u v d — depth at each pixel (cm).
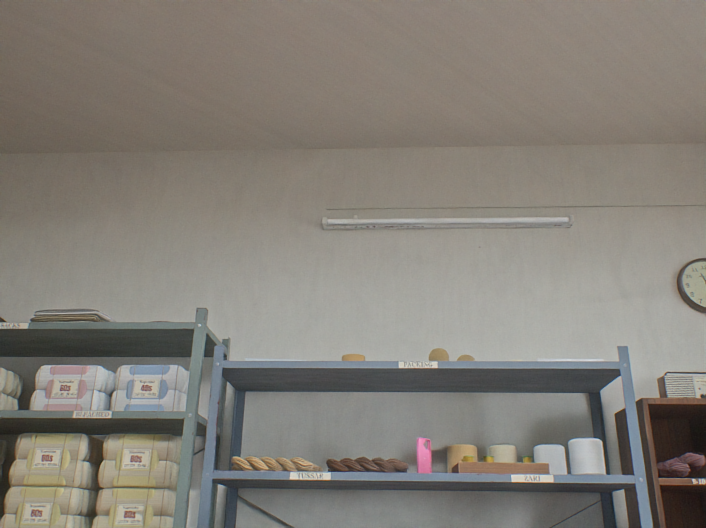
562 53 287.4
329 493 293.9
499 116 330.3
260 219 346.1
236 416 307.2
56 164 365.1
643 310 317.5
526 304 321.6
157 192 355.2
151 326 277.5
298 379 286.5
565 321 317.4
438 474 249.8
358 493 293.3
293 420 306.6
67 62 297.7
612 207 338.3
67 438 270.1
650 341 311.8
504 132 343.0
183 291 333.3
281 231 342.9
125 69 301.5
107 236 347.0
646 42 280.3
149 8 266.7
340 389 303.9
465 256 332.5
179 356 317.9
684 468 254.0
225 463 301.0
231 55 291.8
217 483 272.8
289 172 355.6
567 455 294.7
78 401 275.3
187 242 343.3
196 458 302.5
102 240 346.3
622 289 321.9
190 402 264.5
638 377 305.8
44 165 365.2
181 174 358.6
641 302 319.0
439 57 290.9
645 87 307.8
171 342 295.5
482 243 334.6
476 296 324.4
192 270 337.3
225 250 340.5
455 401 306.1
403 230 339.5
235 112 330.5
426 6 263.4
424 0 260.5
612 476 246.4
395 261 333.4
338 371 272.0
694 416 289.0
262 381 291.1
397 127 340.3
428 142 352.6
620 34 276.2
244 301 329.6
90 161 364.7
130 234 346.7
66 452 268.1
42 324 280.4
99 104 326.1
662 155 347.9
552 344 313.6
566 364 262.7
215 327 325.4
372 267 332.8
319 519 290.2
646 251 328.5
